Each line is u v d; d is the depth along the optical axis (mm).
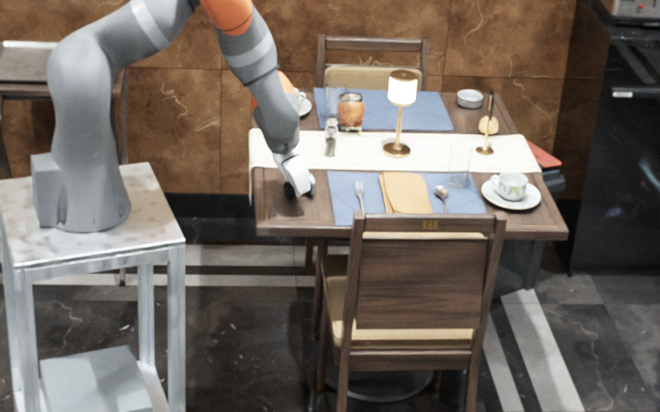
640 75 3974
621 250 4300
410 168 3346
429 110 3714
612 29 3933
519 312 4109
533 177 3349
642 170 4148
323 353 3559
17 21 4140
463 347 3134
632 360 3898
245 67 2835
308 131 3524
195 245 4367
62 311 3935
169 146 4417
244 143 4437
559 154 4464
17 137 4347
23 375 2849
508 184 3163
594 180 4151
